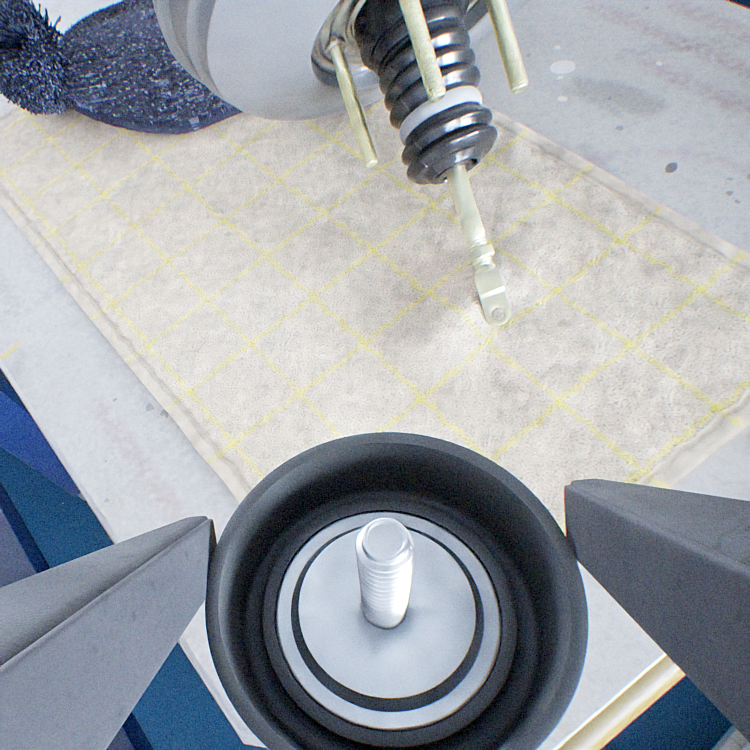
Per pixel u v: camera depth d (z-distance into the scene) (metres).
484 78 0.353
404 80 0.259
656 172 0.302
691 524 0.062
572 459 0.256
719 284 0.270
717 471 0.243
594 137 0.319
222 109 0.380
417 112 0.261
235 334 0.322
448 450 0.103
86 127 0.419
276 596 0.111
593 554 0.085
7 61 0.383
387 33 0.258
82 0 0.487
